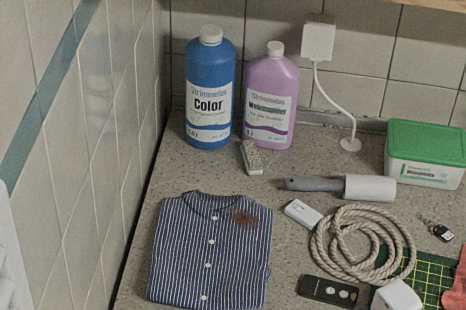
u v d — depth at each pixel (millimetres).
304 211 1574
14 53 799
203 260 1500
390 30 1549
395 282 1391
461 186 1644
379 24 1543
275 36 1612
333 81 1675
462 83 1612
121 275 1557
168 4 1594
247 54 1660
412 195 1626
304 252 1531
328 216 1568
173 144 1714
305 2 1535
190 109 1632
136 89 1446
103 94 1203
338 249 1536
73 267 1178
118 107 1318
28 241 946
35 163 929
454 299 1451
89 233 1247
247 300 1426
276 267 1509
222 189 1632
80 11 1009
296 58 1646
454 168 1579
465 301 1455
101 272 1373
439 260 1517
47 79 922
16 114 837
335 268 1497
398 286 1385
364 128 1740
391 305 1364
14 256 643
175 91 1771
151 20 1481
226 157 1690
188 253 1513
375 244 1529
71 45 995
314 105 1734
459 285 1473
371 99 1693
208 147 1691
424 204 1611
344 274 1492
